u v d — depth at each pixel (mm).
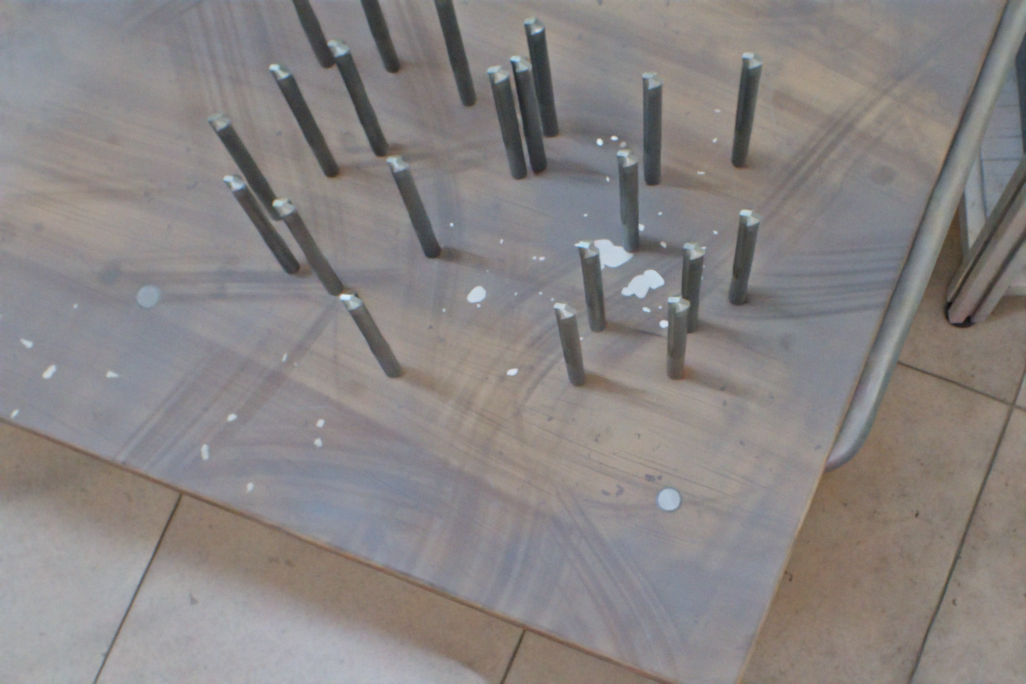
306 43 859
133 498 1691
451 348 831
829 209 846
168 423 824
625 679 1663
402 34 861
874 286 839
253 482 819
